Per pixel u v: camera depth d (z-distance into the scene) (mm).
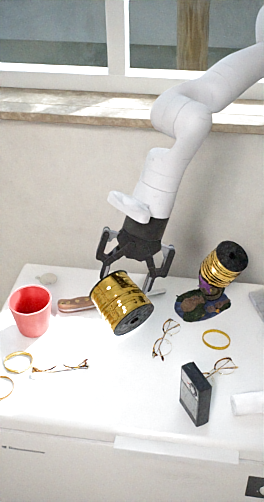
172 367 1325
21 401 1251
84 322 1446
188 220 1670
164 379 1297
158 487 1307
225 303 1475
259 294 1502
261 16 1049
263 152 1503
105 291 1026
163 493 1320
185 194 1618
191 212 1652
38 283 1570
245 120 1419
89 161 1600
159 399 1252
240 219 1641
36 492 1406
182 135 898
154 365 1330
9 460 1334
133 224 981
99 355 1357
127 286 1027
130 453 1181
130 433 1192
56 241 1795
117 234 1015
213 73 943
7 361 1344
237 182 1569
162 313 1470
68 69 1578
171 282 1569
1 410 1233
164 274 1041
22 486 1399
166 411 1227
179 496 1317
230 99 954
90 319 1455
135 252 1024
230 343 1384
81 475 1326
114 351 1367
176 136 917
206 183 1586
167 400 1250
